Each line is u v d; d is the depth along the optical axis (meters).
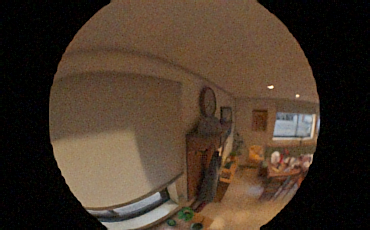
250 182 1.272
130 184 0.194
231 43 0.205
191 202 0.655
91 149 0.118
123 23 0.080
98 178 0.109
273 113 1.403
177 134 0.369
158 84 0.289
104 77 0.145
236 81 0.676
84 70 0.107
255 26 0.072
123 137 0.203
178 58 0.354
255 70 0.371
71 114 0.071
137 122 0.239
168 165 0.334
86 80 0.101
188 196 0.564
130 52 0.234
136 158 0.230
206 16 0.104
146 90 0.256
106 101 0.162
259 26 0.062
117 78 0.177
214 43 0.228
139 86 0.236
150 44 0.222
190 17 0.114
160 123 0.305
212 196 0.591
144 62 0.292
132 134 0.226
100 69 0.160
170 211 0.406
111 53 0.174
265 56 0.195
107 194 0.108
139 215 0.278
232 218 0.477
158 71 0.352
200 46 0.257
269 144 1.451
